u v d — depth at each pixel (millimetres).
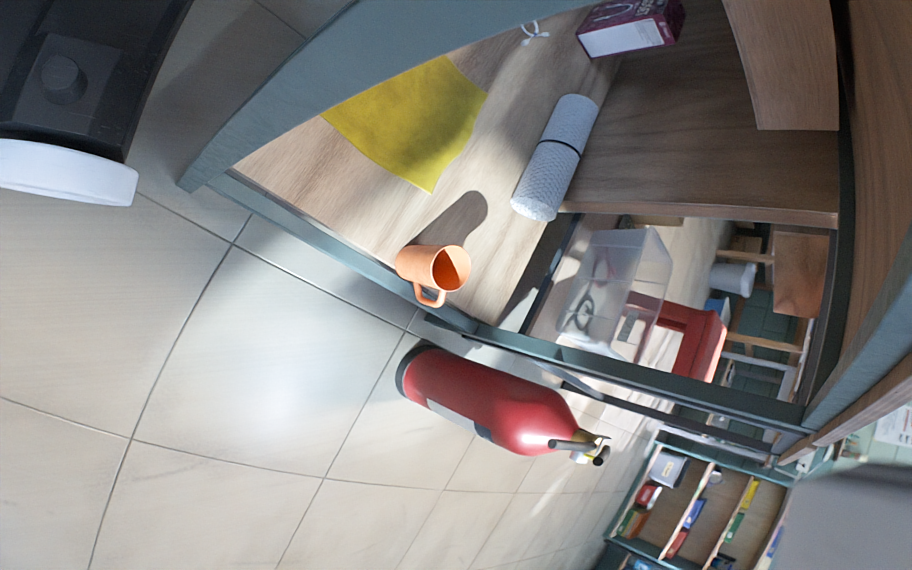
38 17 217
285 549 738
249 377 644
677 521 2246
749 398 416
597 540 2188
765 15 325
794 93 407
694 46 821
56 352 428
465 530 1161
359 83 130
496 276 750
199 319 572
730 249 2835
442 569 1134
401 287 634
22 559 369
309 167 481
